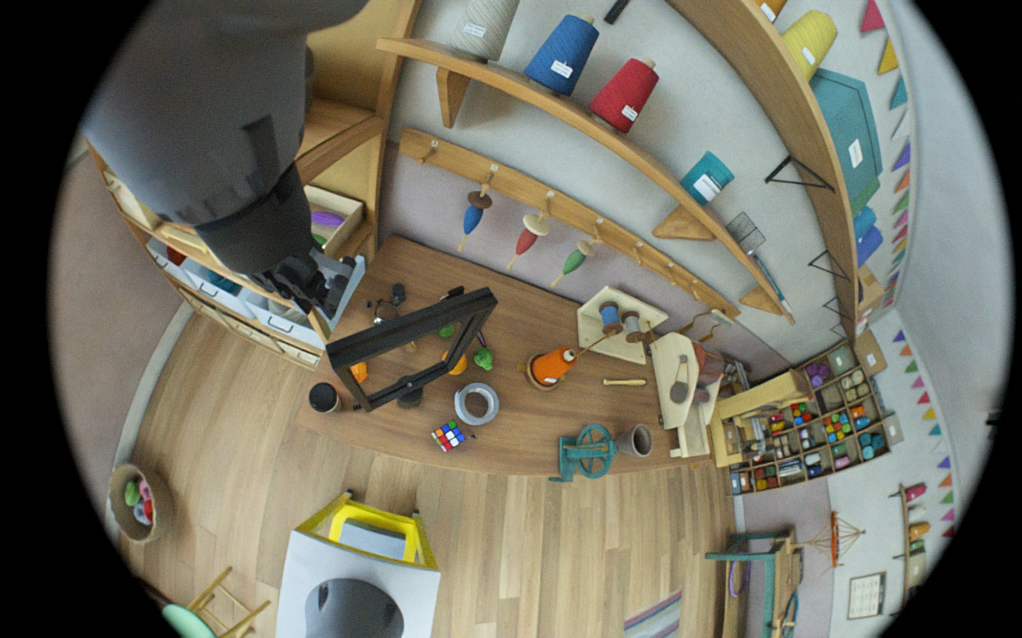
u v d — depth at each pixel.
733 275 0.894
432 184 0.688
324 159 0.334
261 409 0.765
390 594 0.282
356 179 0.627
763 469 1.588
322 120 0.362
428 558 0.432
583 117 0.348
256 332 0.741
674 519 1.447
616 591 0.949
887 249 0.538
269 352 0.923
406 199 0.728
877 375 0.925
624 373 0.979
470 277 0.881
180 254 0.439
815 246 0.684
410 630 0.234
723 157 0.532
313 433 0.870
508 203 0.739
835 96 0.181
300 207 0.109
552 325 0.939
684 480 1.725
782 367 1.794
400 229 0.827
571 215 0.718
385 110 0.456
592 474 0.565
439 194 0.716
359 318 0.610
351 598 0.211
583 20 0.254
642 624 0.786
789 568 0.685
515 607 0.747
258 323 0.647
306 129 0.326
